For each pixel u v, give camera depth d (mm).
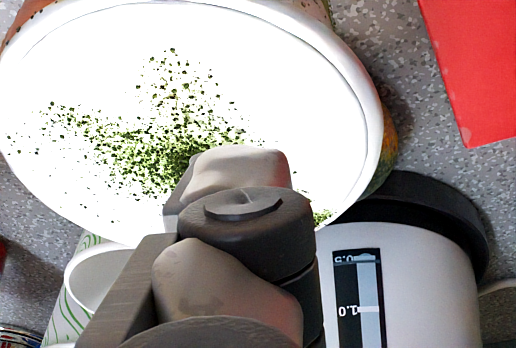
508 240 439
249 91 134
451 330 343
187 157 151
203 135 145
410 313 338
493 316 528
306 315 58
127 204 166
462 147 365
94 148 149
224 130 143
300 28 122
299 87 133
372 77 326
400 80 327
